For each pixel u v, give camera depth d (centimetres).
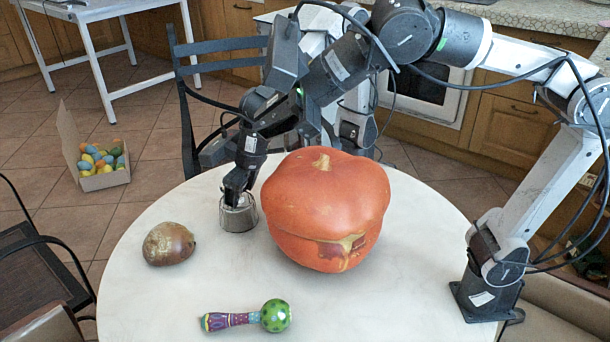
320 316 71.4
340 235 68.4
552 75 45.7
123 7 267.5
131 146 267.1
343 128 100.0
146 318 71.6
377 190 71.3
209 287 77.1
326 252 71.2
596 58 132.5
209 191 102.0
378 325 69.8
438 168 240.6
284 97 52.6
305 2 44.1
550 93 51.7
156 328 69.9
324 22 77.4
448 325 69.5
